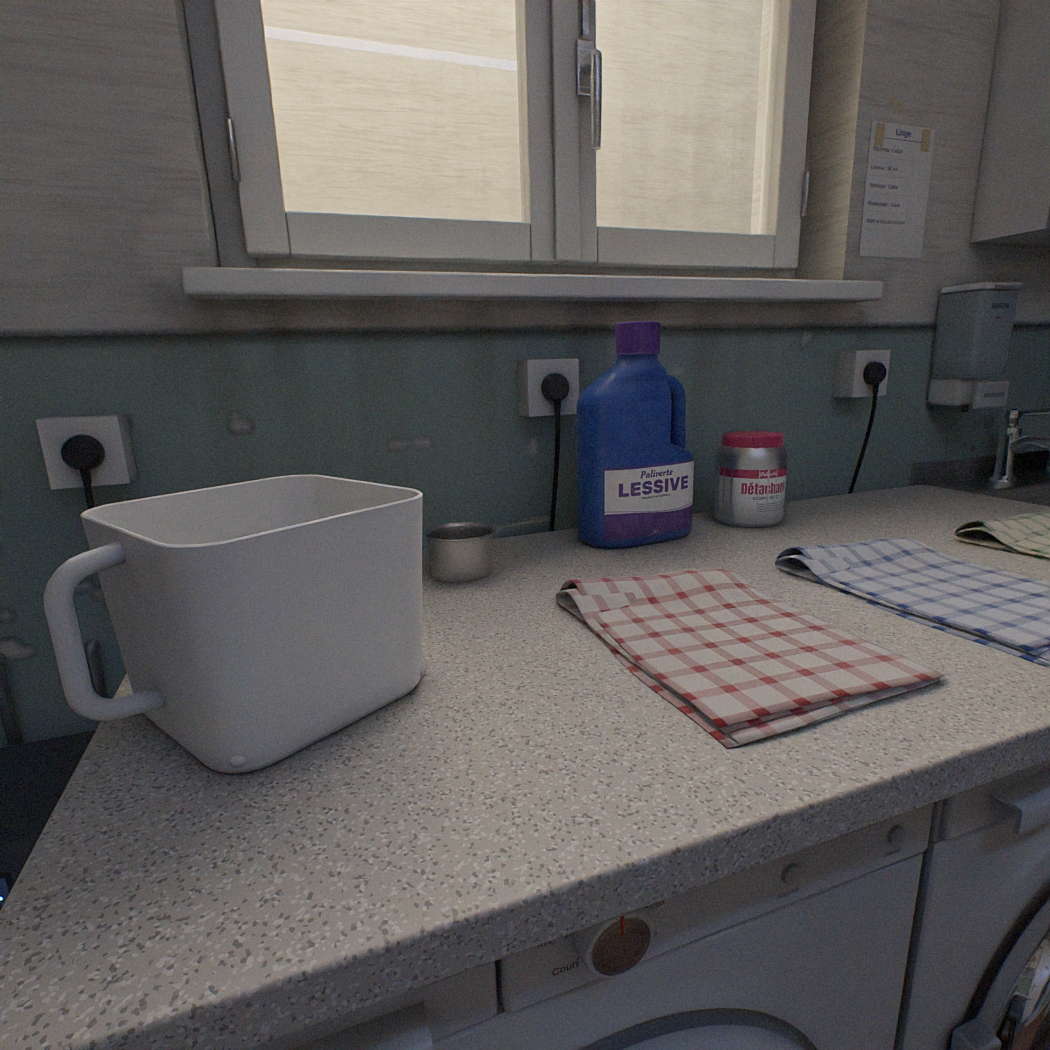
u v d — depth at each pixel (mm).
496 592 681
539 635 569
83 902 294
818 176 1123
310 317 819
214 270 719
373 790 366
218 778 382
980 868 567
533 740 410
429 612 631
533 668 508
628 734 414
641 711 440
